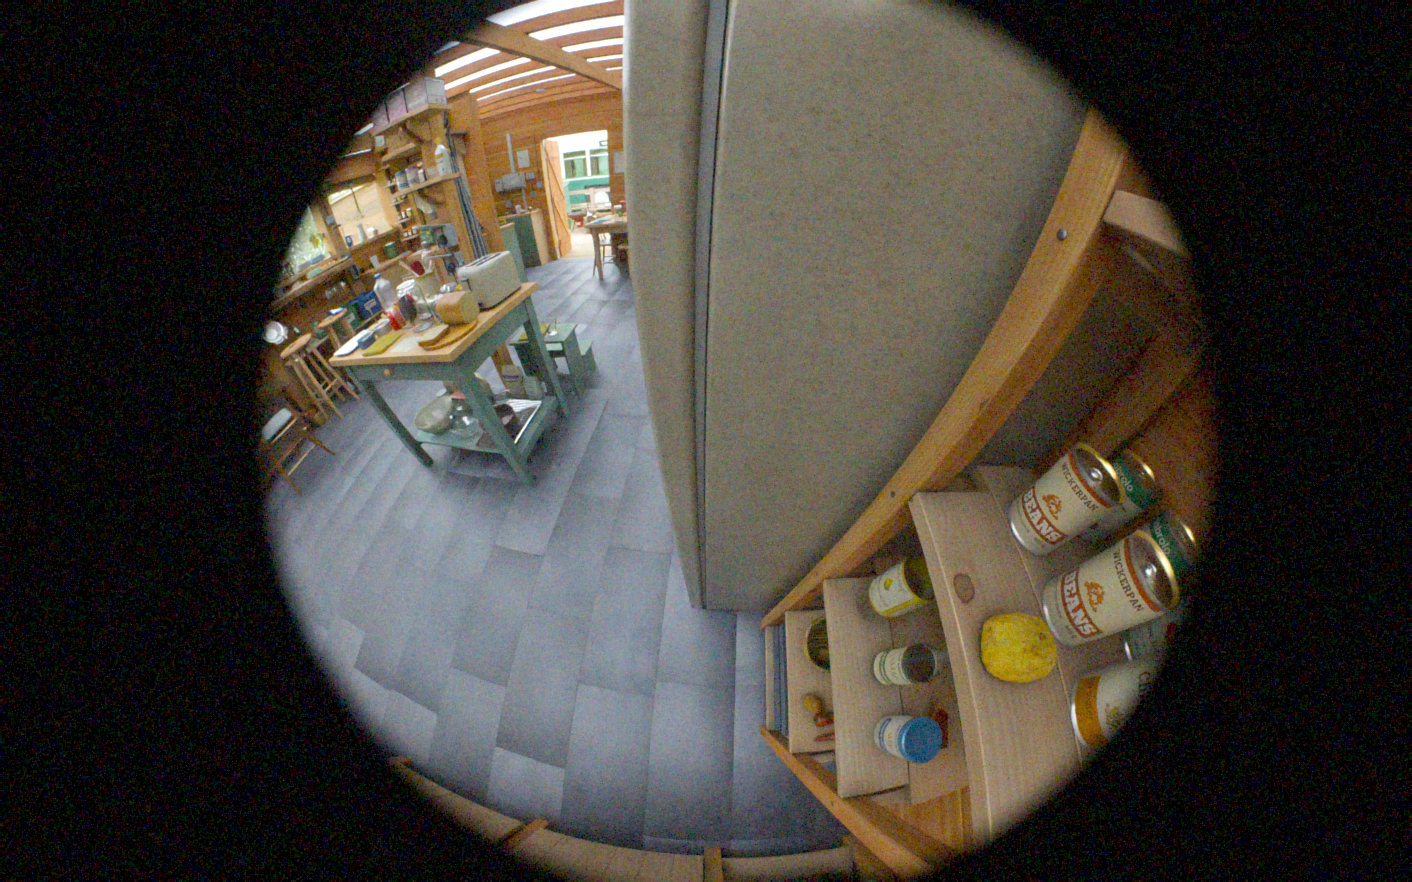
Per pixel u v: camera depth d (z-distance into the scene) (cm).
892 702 35.8
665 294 22.0
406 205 190.0
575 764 64.5
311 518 92.1
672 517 49.3
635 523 137.4
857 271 20.2
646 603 112.5
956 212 15.8
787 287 21.5
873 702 36.0
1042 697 13.7
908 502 30.1
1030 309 15.1
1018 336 16.4
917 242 18.0
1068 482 19.6
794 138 13.8
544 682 83.1
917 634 43.8
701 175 16.5
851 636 44.0
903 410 30.4
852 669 40.0
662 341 25.2
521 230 356.0
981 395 20.4
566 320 270.9
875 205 16.5
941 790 24.2
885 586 39.6
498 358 155.4
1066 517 19.7
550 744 67.5
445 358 78.5
